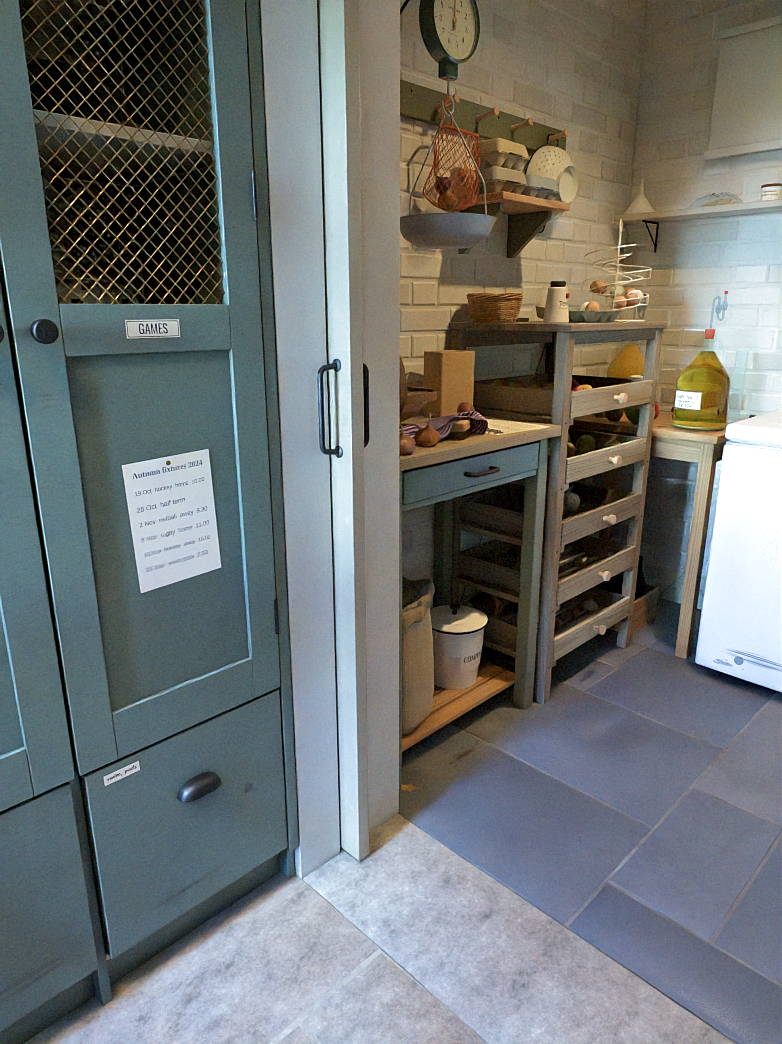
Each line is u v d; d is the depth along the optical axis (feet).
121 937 4.008
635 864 5.137
